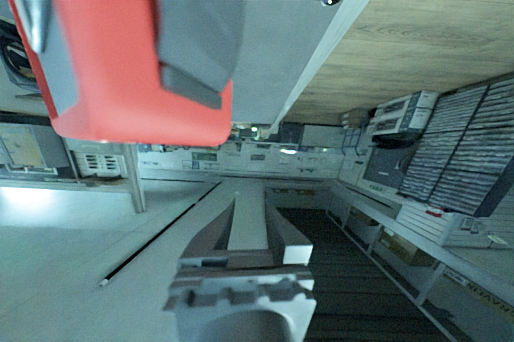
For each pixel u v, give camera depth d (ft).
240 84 1.167
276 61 0.832
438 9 2.046
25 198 5.956
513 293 3.079
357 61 3.307
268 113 2.087
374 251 9.290
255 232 4.492
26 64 0.736
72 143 4.070
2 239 3.588
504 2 1.907
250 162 13.767
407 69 3.503
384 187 8.993
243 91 1.311
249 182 10.808
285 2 0.494
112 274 2.745
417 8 2.048
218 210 5.865
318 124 11.128
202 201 6.697
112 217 4.886
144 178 9.932
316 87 4.782
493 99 3.379
